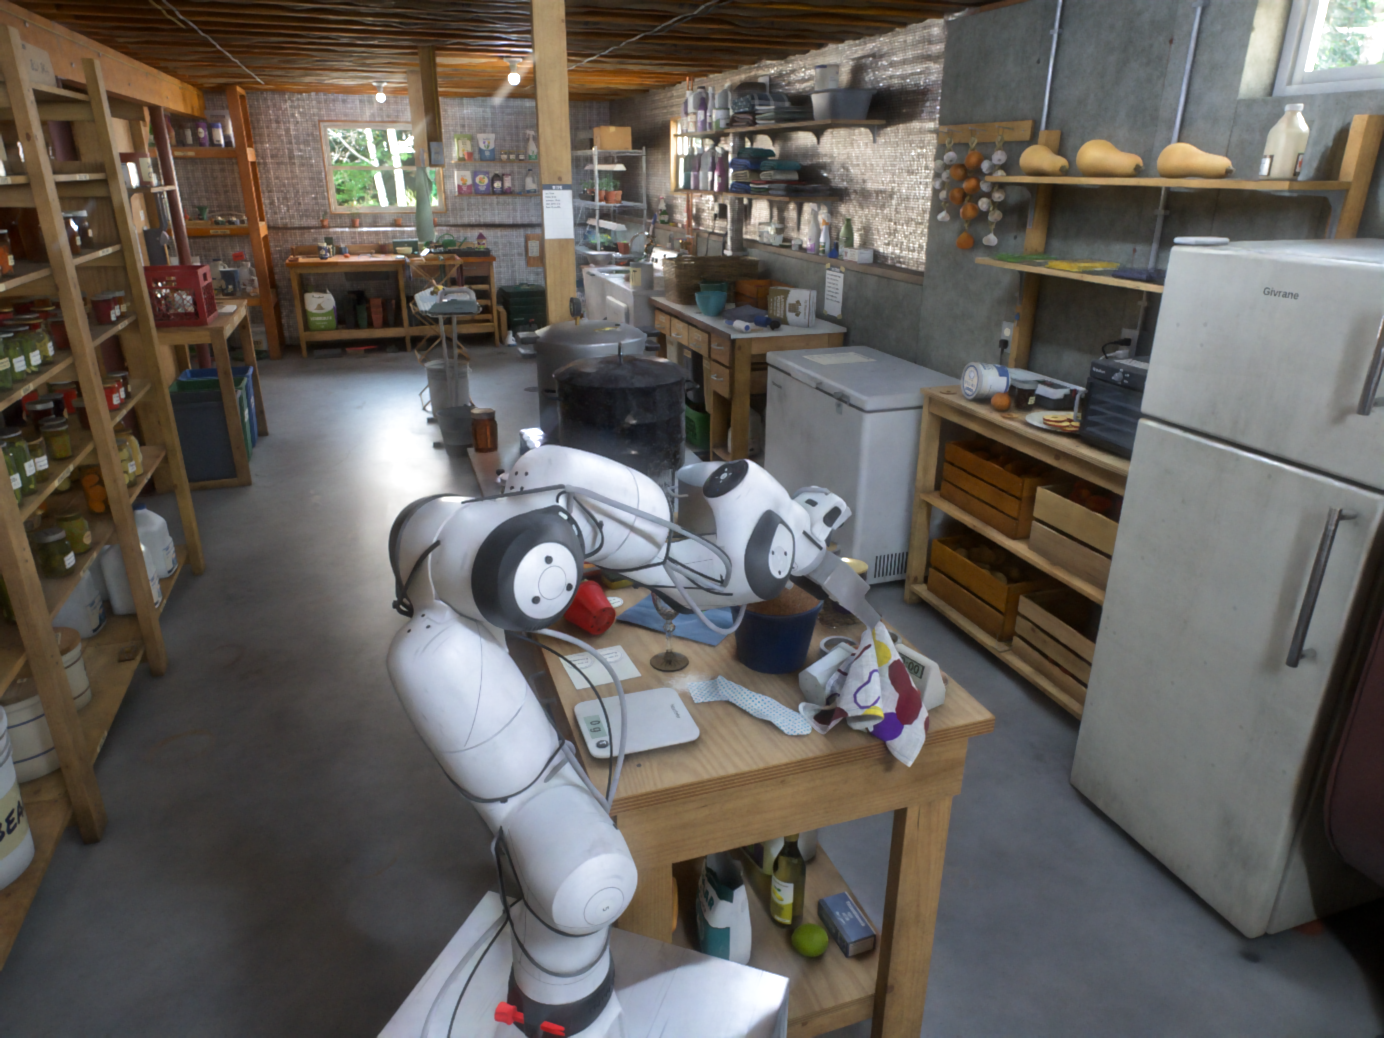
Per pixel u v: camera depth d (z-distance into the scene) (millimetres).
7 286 2323
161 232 5192
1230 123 2573
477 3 3682
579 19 4020
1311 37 2471
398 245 8729
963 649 3370
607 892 874
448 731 820
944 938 2106
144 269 4850
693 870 2004
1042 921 2155
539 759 877
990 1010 1927
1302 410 1788
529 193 9121
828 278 4958
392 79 6868
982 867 2321
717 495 1125
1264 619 1921
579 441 2222
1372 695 1655
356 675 3175
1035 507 2959
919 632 3491
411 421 6315
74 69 4388
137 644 3110
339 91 8237
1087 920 2159
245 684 3117
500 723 835
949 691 1509
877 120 4426
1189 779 2161
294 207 8634
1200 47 2636
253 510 4679
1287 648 1878
